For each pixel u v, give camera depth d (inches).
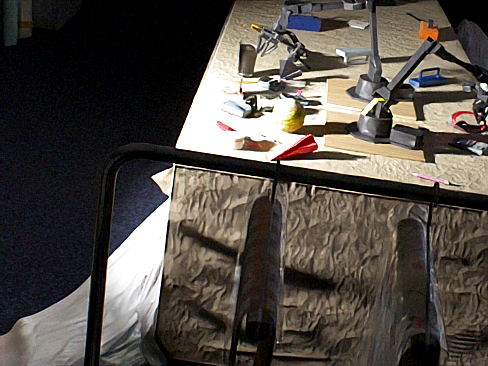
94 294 57.67
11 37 256.81
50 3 276.17
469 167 138.95
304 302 130.23
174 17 314.35
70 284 149.78
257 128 139.60
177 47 282.74
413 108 159.06
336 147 137.10
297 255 127.84
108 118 219.97
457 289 129.93
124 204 179.97
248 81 158.87
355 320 131.15
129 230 170.55
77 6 299.68
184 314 130.66
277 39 151.30
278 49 181.05
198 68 267.05
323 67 174.66
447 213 126.30
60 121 213.15
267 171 55.28
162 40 286.99
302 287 129.49
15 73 237.66
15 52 253.13
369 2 153.61
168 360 135.34
